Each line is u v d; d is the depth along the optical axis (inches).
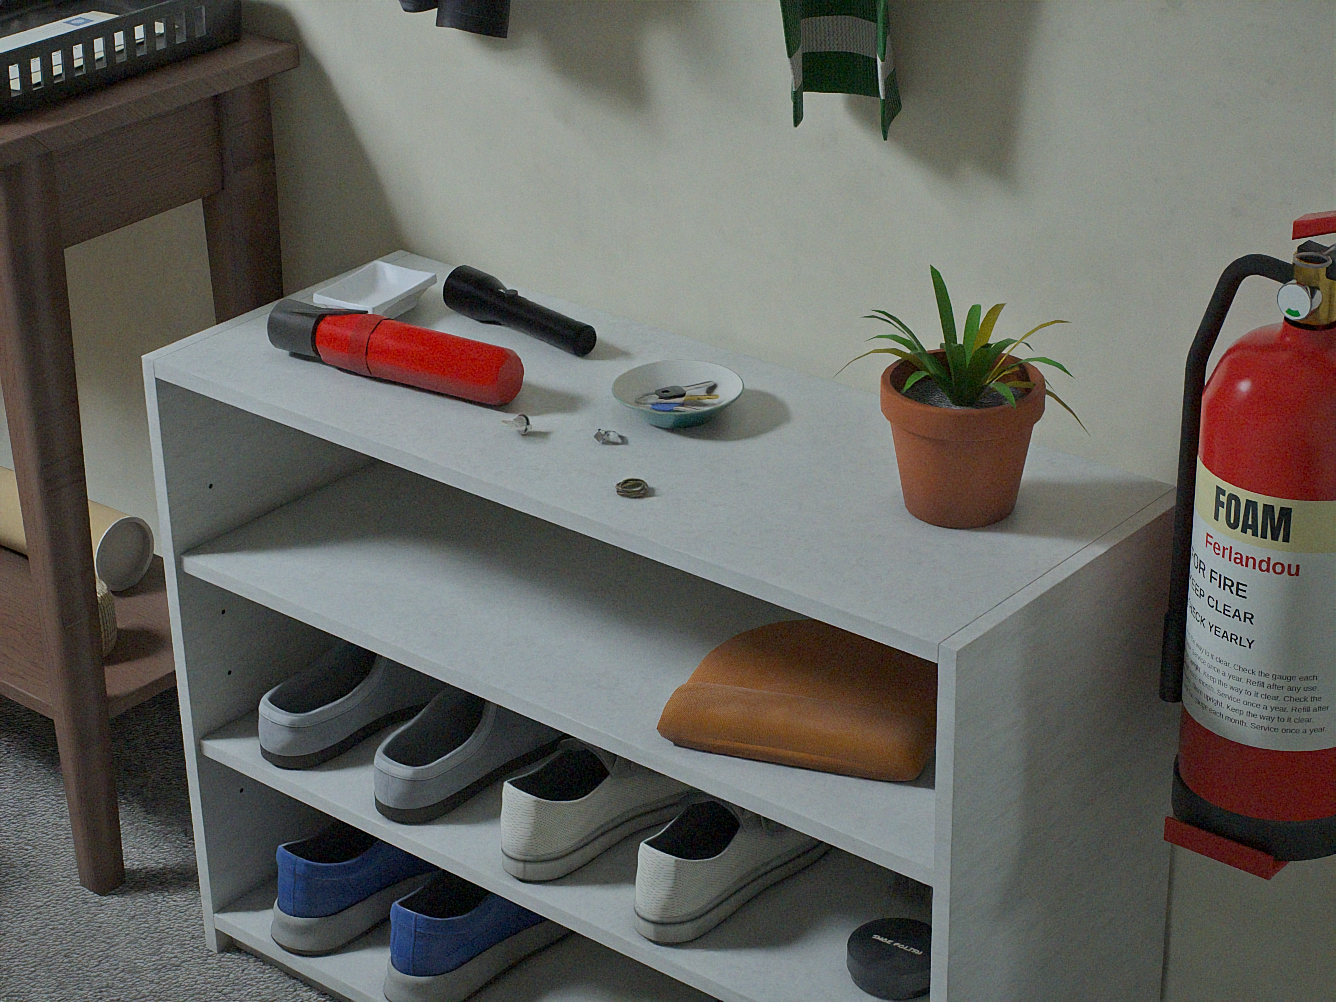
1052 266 88.77
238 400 96.09
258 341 99.73
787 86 93.11
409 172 106.31
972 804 82.10
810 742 87.48
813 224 94.47
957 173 89.88
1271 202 82.86
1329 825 82.81
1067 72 85.86
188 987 107.24
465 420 93.43
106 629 113.16
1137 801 90.39
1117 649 86.48
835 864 96.94
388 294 102.40
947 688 79.77
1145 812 91.06
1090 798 87.79
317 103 108.29
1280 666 80.50
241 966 108.40
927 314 92.68
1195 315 85.96
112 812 111.96
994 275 90.36
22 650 114.55
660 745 89.51
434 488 106.32
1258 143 82.45
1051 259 88.70
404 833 99.21
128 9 111.01
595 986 103.75
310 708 105.70
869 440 91.41
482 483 89.49
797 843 96.16
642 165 98.53
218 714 105.68
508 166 102.80
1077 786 86.89
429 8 99.36
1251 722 81.59
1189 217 84.87
